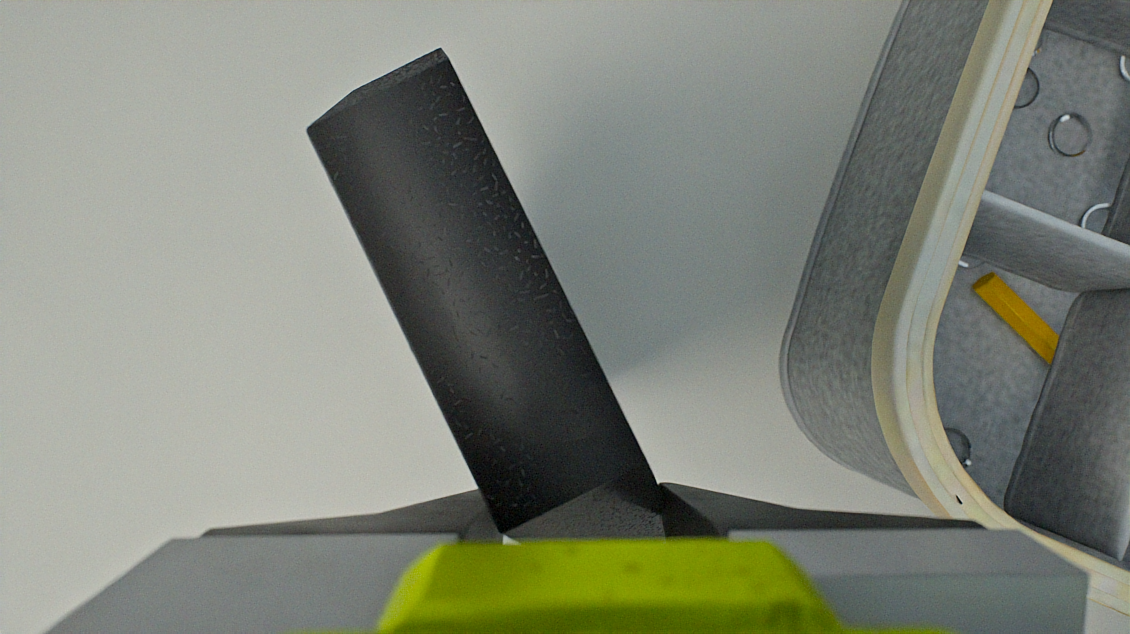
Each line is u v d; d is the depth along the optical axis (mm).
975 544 76
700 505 105
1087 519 228
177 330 309
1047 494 248
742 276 304
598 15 308
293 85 311
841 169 299
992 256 266
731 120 306
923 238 192
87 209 312
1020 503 260
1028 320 286
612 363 304
